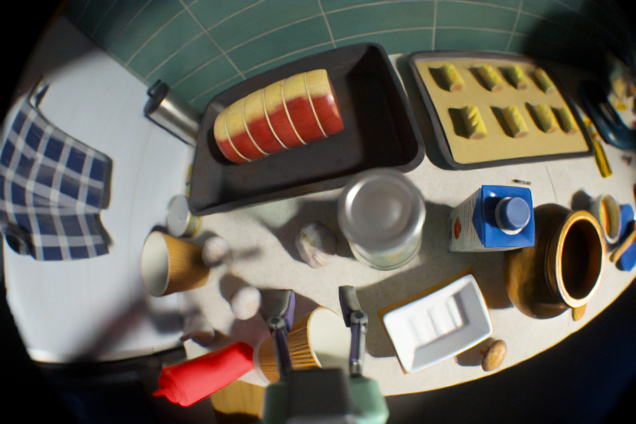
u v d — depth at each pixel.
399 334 0.209
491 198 0.150
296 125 0.277
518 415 0.554
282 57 0.346
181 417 1.037
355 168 0.315
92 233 0.158
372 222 0.100
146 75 0.268
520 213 0.128
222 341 0.291
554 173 0.235
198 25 0.222
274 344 0.108
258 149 0.302
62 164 0.104
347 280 0.278
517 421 0.528
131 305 0.223
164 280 0.269
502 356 0.170
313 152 0.338
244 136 0.279
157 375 1.235
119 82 0.218
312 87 0.253
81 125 0.150
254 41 0.295
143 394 1.139
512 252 0.182
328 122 0.279
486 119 0.283
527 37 0.246
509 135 0.267
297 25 0.280
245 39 0.285
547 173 0.240
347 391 0.055
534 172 0.247
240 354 0.245
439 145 0.278
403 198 0.100
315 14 0.263
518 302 0.165
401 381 0.220
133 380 1.170
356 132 0.330
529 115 0.264
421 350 0.207
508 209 0.131
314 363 0.164
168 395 0.116
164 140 0.366
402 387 0.217
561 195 0.224
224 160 0.384
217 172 0.369
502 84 0.269
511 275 0.176
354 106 0.345
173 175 0.392
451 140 0.289
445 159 0.271
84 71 0.120
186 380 0.139
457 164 0.265
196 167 0.322
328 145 0.335
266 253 0.314
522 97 0.275
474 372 0.197
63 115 0.103
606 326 0.475
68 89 0.096
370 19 0.280
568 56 0.235
